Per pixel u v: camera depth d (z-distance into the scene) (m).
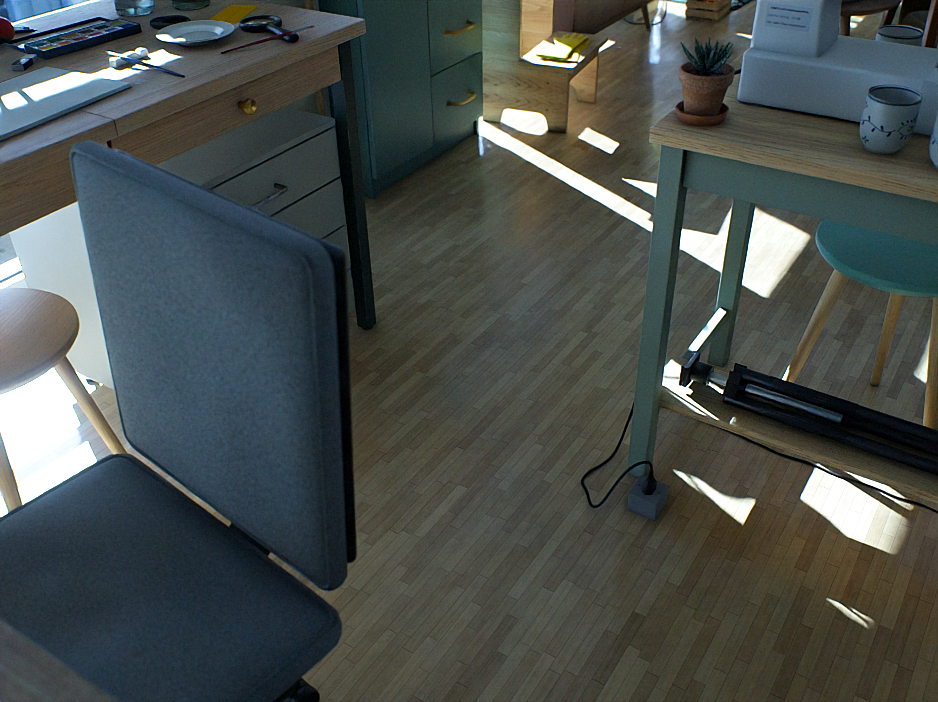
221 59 1.716
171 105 1.564
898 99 1.355
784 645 1.538
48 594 1.070
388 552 1.725
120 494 1.198
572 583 1.655
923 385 2.106
